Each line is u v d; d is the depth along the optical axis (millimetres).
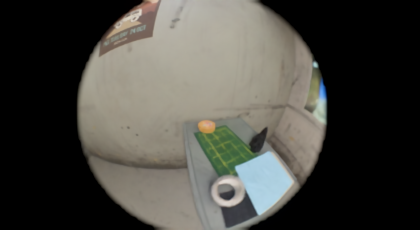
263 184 176
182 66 394
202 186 207
